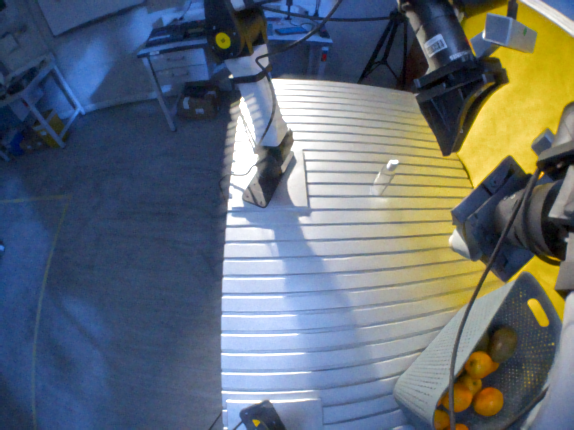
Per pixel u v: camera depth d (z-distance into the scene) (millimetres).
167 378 993
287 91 821
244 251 529
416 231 576
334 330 468
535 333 310
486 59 149
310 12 1404
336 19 234
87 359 957
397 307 483
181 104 1728
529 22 302
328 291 508
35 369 826
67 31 1128
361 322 467
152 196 1504
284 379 407
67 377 870
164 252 1327
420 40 201
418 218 594
